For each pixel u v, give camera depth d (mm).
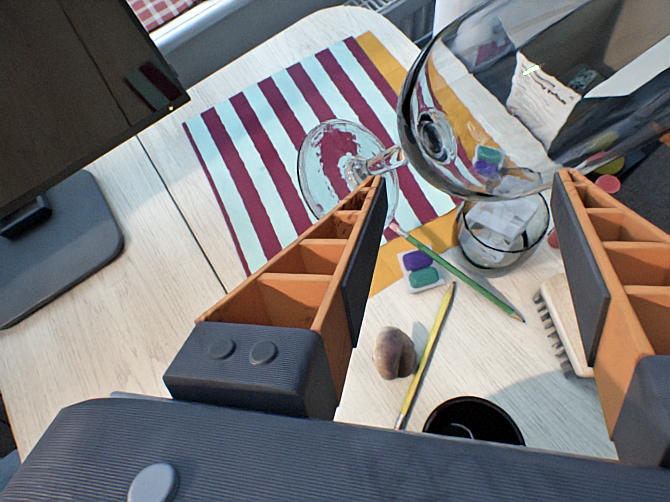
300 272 103
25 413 505
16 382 521
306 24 663
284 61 642
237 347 74
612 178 366
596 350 79
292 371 68
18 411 508
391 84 599
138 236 569
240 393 69
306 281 88
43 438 64
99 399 68
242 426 57
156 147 618
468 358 458
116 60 413
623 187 1268
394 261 508
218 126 614
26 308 540
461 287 486
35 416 502
